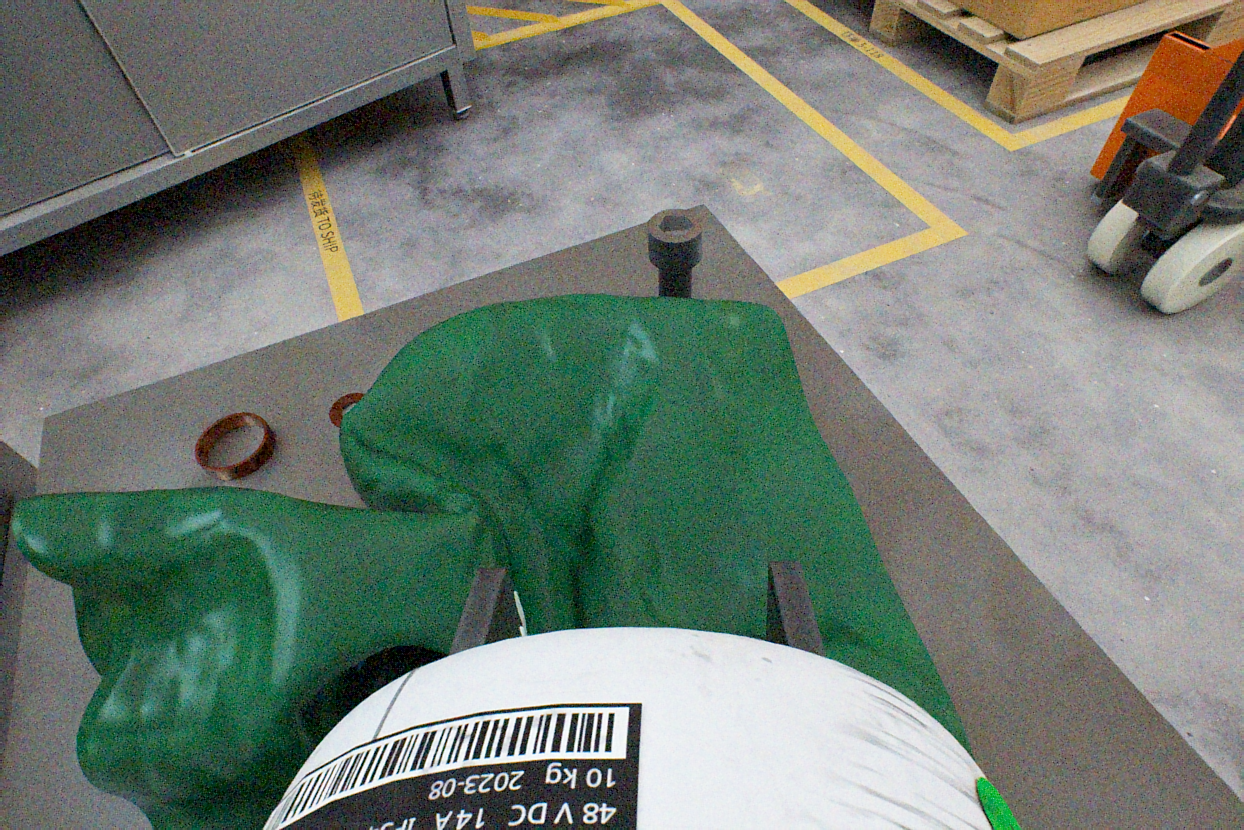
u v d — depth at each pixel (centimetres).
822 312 131.6
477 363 20.7
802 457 21.5
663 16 212.5
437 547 13.5
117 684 14.7
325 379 27.1
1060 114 167.5
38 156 130.3
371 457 17.6
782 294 28.5
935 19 175.8
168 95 134.7
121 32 125.0
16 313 144.9
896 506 22.3
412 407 19.9
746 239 145.9
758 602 20.3
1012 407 115.7
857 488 22.8
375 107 188.8
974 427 113.7
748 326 21.7
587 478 21.1
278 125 149.7
